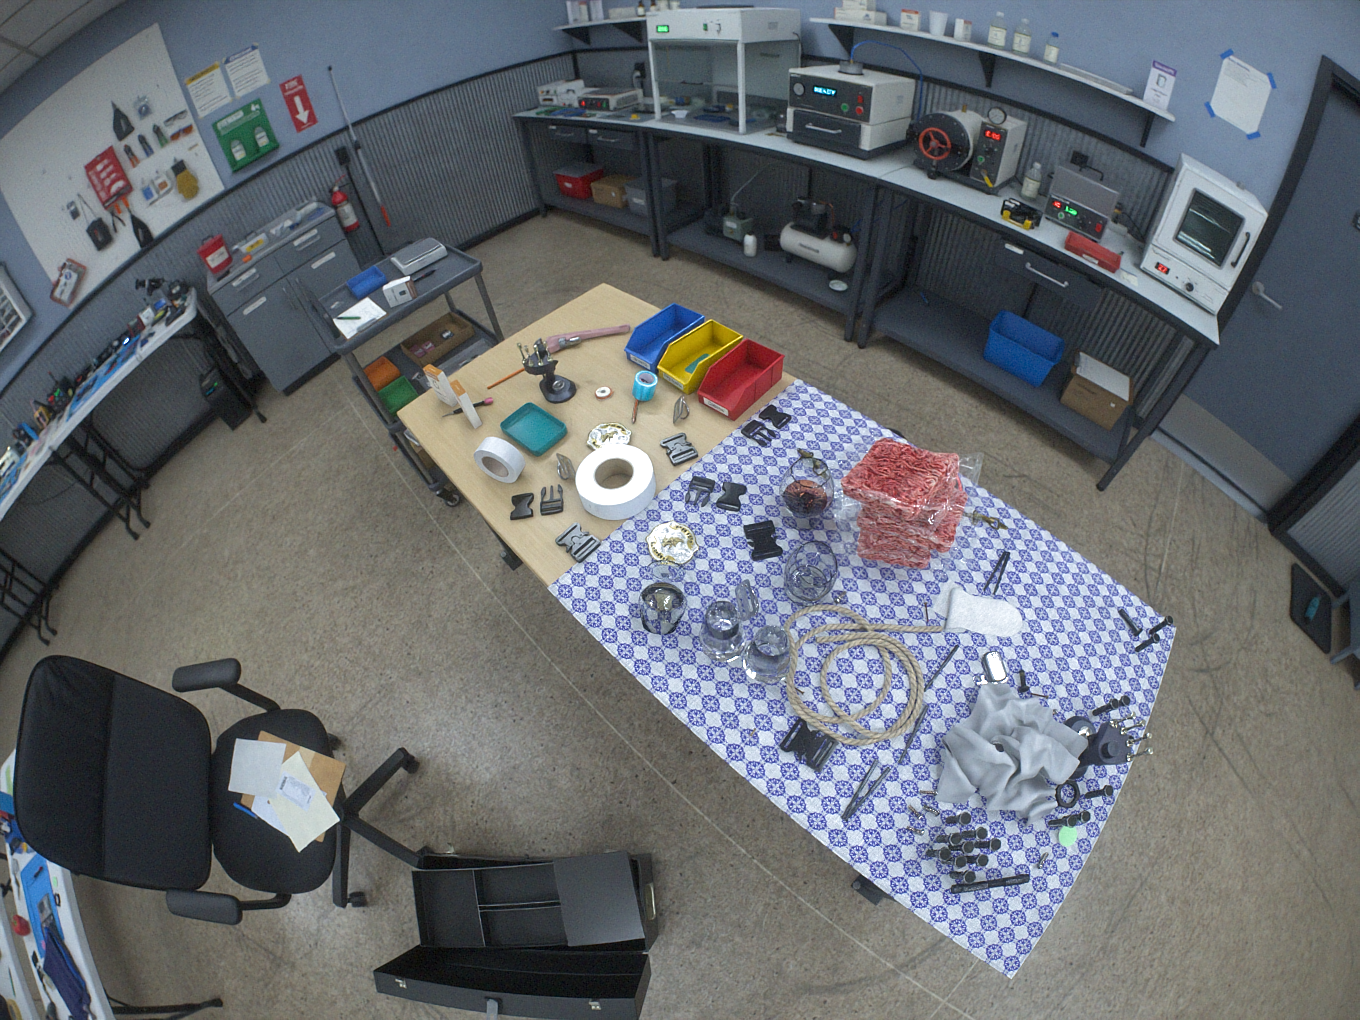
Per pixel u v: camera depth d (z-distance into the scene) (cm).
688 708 78.8
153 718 78.5
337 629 170.8
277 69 169.3
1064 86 133.7
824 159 185.4
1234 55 67.9
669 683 81.4
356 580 183.5
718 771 139.0
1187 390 180.5
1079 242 142.9
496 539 191.3
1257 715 116.5
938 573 89.4
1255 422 155.1
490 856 117.2
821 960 103.8
